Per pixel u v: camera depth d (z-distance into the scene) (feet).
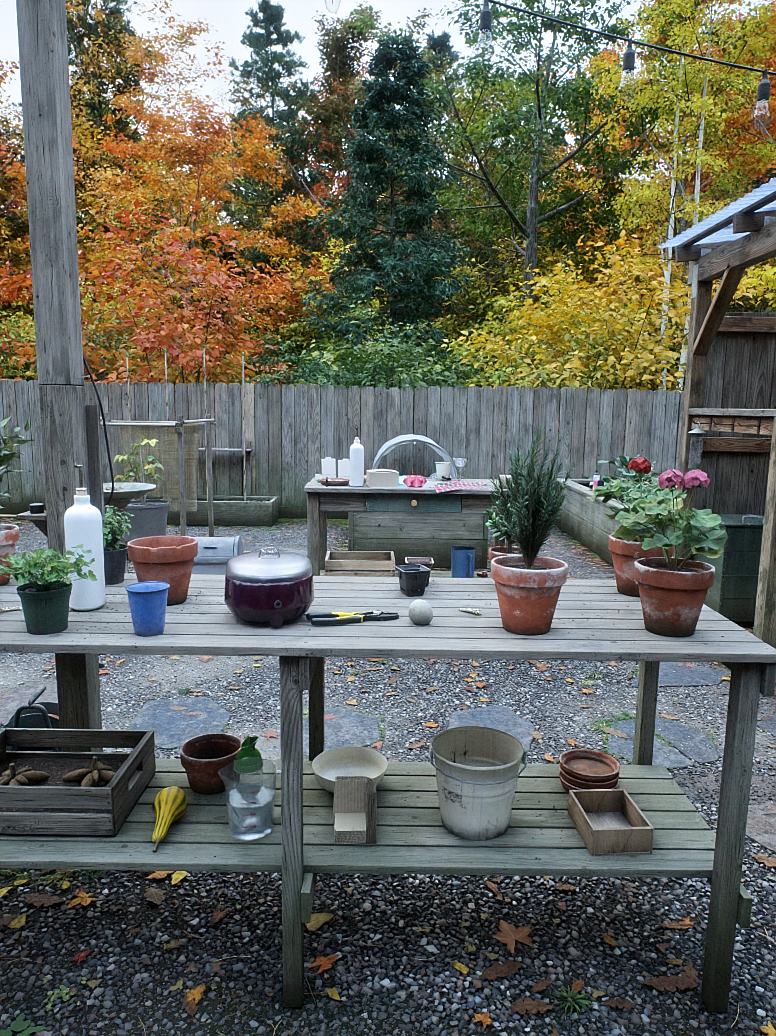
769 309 53.593
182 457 18.256
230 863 5.099
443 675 11.529
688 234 13.766
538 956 5.633
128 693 10.643
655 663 6.459
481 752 5.878
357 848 5.293
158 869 5.102
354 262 65.530
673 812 5.821
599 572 18.892
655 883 6.492
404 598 5.844
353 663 11.915
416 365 30.778
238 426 26.623
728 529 13.826
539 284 35.534
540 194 162.614
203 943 5.723
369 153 59.581
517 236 102.453
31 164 6.048
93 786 5.827
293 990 5.077
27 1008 5.081
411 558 6.336
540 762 8.725
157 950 5.645
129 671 11.501
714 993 5.074
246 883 6.451
